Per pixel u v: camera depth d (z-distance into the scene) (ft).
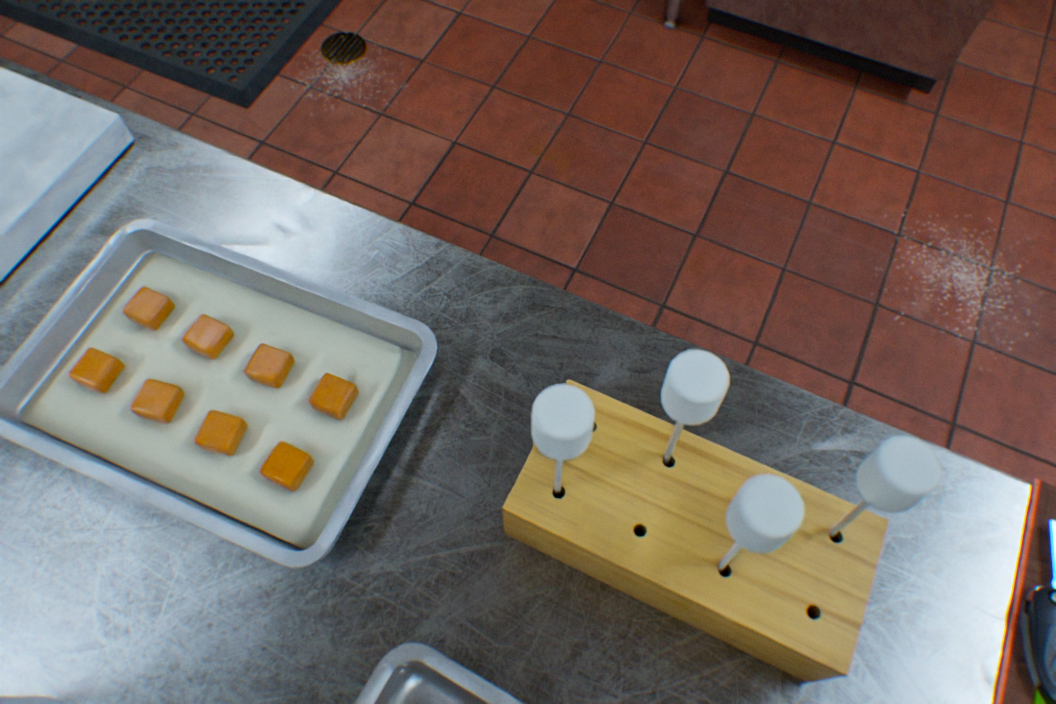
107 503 1.588
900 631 1.489
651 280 5.372
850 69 6.376
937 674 1.453
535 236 5.535
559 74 6.307
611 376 1.739
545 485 1.415
